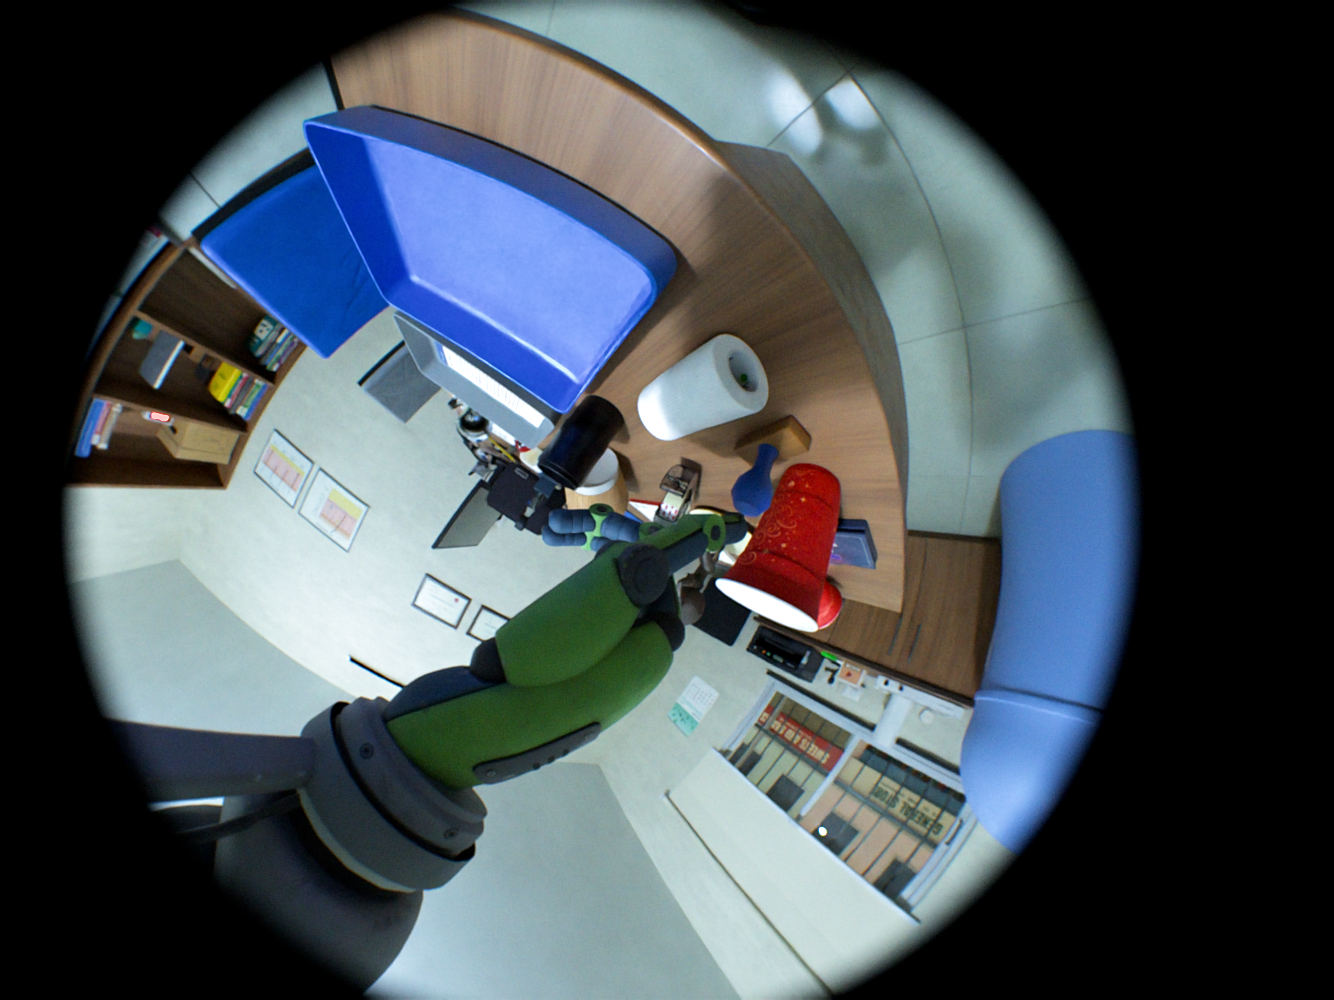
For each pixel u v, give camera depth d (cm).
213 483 55.3
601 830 105.0
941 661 41.3
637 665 7.1
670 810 110.7
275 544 84.9
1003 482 26.6
